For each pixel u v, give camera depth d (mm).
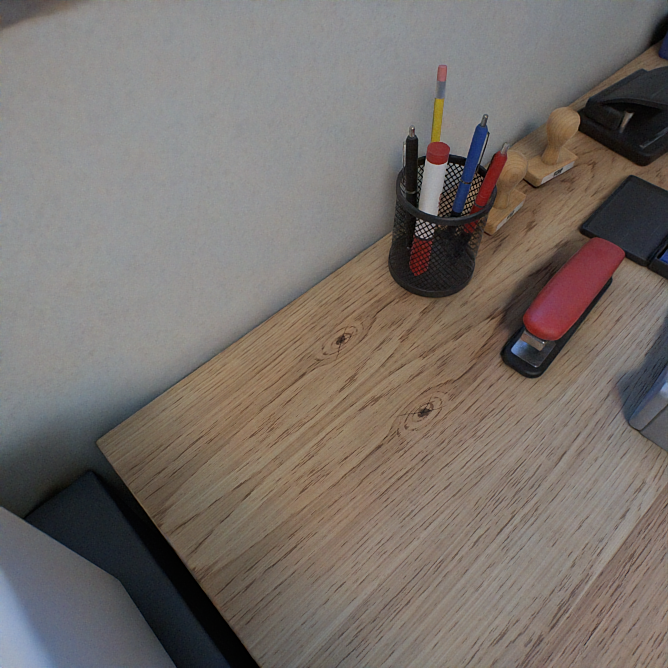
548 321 419
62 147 280
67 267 326
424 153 531
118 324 385
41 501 446
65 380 382
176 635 378
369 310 500
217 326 468
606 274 455
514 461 416
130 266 360
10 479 404
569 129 545
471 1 439
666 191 575
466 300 505
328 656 344
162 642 376
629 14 666
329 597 363
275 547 382
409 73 440
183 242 380
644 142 605
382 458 418
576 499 399
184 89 308
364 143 455
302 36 343
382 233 570
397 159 504
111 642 260
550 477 409
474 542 383
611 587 365
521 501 399
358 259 536
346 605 361
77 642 217
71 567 290
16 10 231
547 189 591
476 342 479
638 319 491
